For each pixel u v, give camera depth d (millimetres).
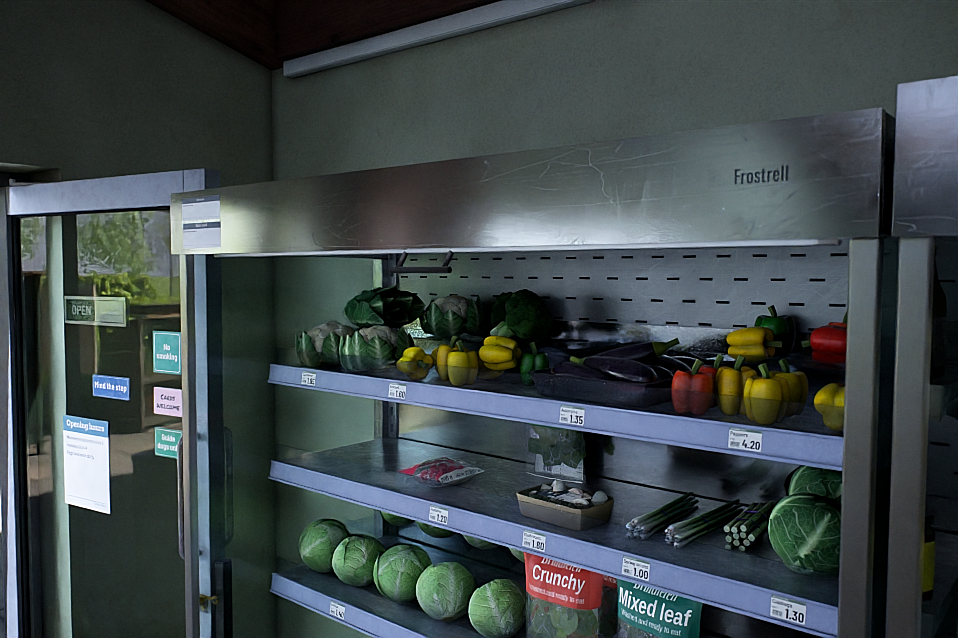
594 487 1742
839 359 1338
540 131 2147
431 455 2042
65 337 2384
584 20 2044
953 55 1519
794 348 1538
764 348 1403
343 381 1775
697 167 970
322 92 2731
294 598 1920
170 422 2657
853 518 886
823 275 1498
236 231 1616
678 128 1889
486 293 2034
